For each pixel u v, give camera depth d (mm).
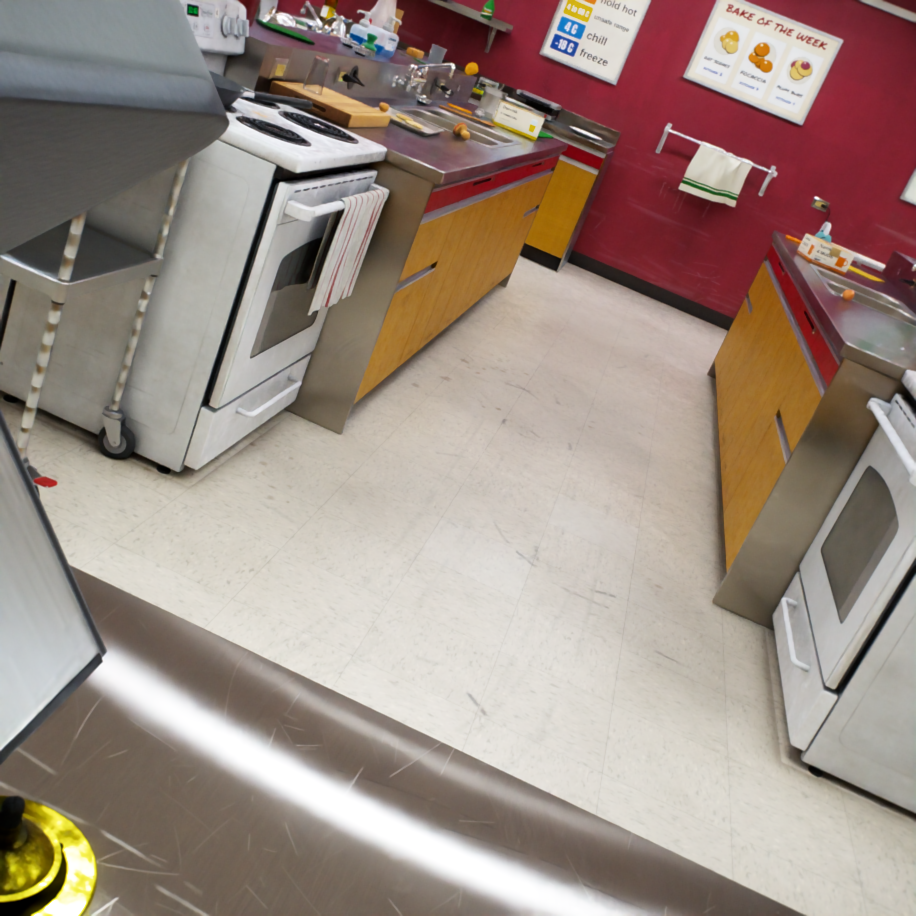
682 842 2285
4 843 453
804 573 3256
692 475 4610
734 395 5010
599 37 7781
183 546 2611
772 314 4964
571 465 4159
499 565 3151
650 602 3304
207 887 545
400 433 3802
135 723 633
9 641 456
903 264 5718
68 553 2409
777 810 2529
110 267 2492
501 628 2822
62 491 2633
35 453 2749
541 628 2902
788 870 2334
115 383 2848
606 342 6298
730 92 7694
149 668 682
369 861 602
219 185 2630
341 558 2843
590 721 2577
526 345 5554
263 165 2592
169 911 524
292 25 5399
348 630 2546
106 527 2561
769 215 7883
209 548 2647
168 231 2652
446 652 2618
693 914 662
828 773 2770
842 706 2661
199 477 2958
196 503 2823
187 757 623
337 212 2933
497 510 3506
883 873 2457
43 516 458
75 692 637
